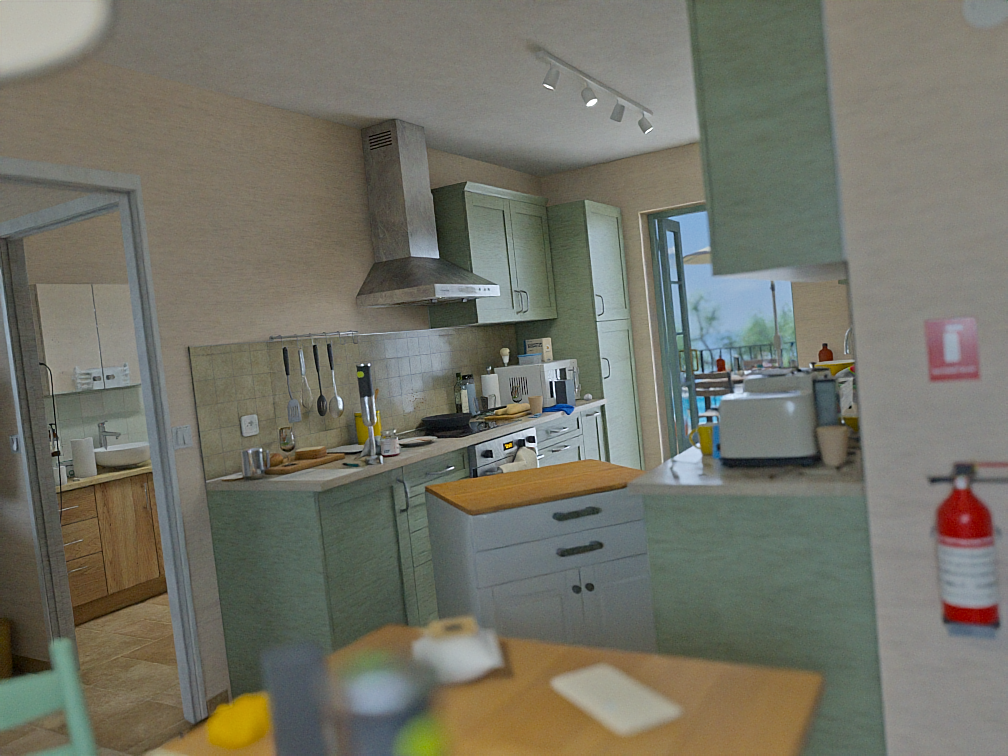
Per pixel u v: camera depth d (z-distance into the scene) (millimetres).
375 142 4057
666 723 1179
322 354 3756
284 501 2935
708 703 1229
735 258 2033
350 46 2993
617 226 5476
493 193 4570
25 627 3789
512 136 4583
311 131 3802
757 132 1977
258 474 3078
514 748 1152
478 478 3333
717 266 2060
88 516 4522
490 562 2740
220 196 3311
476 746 1166
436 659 477
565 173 5733
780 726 1136
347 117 3884
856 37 1818
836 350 4930
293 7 2610
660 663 1397
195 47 2848
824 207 1915
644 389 5587
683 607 2193
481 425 4155
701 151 2052
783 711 1179
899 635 1893
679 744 1114
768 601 2073
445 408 4594
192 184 3194
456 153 4851
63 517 4398
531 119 4266
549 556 2814
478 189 4425
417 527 3366
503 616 2763
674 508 2179
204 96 3272
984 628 1677
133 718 3172
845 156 1854
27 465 3630
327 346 3706
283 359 3470
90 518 4577
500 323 5024
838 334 4916
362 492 3083
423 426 4401
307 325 3698
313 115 3795
